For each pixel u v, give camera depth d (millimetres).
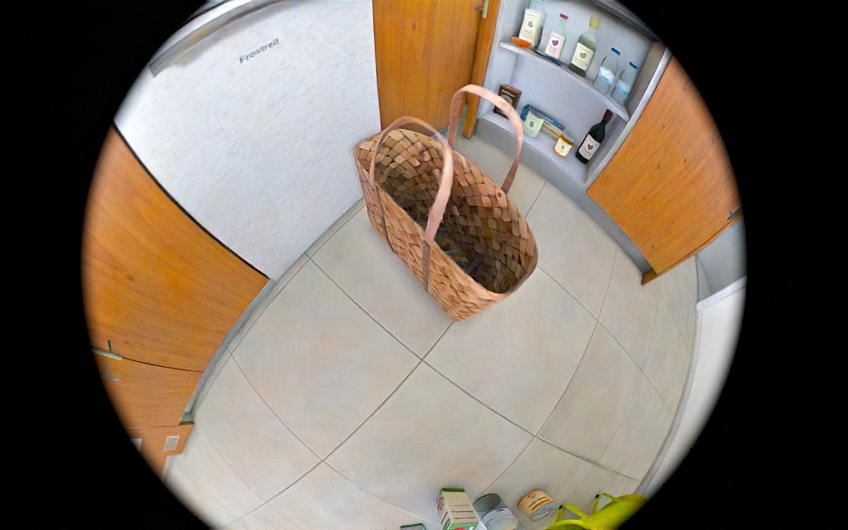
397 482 433
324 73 270
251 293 486
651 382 485
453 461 465
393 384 556
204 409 443
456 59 490
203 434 389
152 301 198
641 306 630
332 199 540
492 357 585
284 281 653
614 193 566
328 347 587
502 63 575
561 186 802
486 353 590
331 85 303
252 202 340
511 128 762
